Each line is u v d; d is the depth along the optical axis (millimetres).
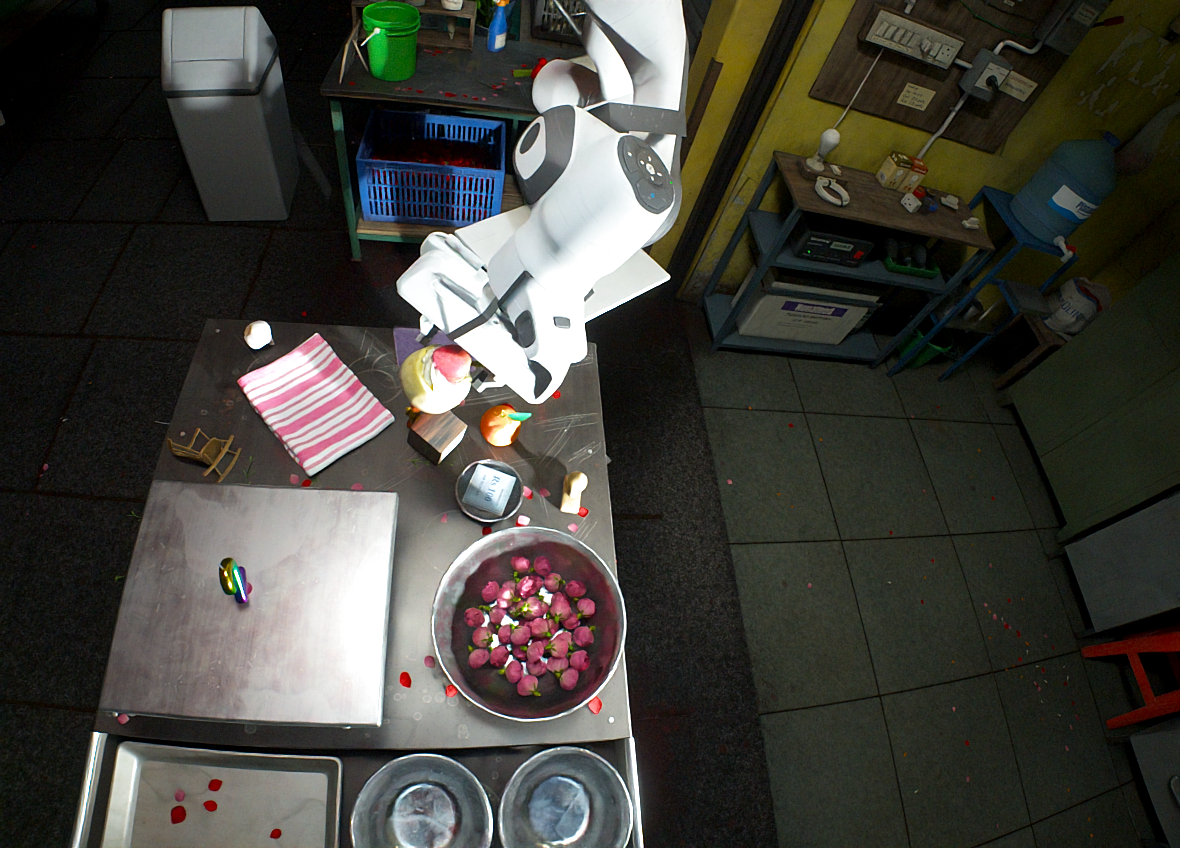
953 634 1892
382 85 1634
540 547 827
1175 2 1313
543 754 704
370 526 713
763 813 1460
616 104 516
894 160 1817
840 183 1790
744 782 1499
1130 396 1914
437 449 856
